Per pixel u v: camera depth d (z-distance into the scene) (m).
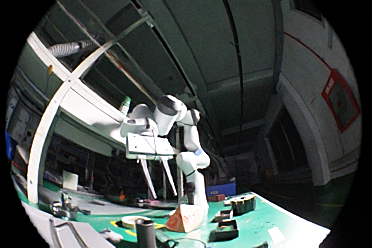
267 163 4.907
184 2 1.091
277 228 0.107
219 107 3.817
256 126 4.626
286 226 0.093
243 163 8.291
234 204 0.357
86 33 0.291
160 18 1.199
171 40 1.598
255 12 1.035
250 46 1.815
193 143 0.762
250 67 2.337
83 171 3.921
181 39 1.592
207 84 2.917
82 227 0.069
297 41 0.846
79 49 0.344
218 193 0.914
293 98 1.645
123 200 0.738
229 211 0.350
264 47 1.743
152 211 0.499
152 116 0.448
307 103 1.337
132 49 1.860
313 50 0.556
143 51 1.955
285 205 1.056
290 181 2.337
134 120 0.330
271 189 3.398
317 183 0.800
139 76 1.056
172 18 1.222
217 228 0.205
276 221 0.141
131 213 0.400
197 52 2.088
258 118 4.562
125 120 0.307
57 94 0.200
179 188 0.903
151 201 0.803
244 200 0.337
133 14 1.171
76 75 0.280
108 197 0.719
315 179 0.905
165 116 0.414
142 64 2.241
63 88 0.224
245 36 1.621
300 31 0.584
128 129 0.317
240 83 2.375
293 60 1.302
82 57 0.545
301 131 1.557
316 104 1.028
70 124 0.459
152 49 1.948
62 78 0.215
